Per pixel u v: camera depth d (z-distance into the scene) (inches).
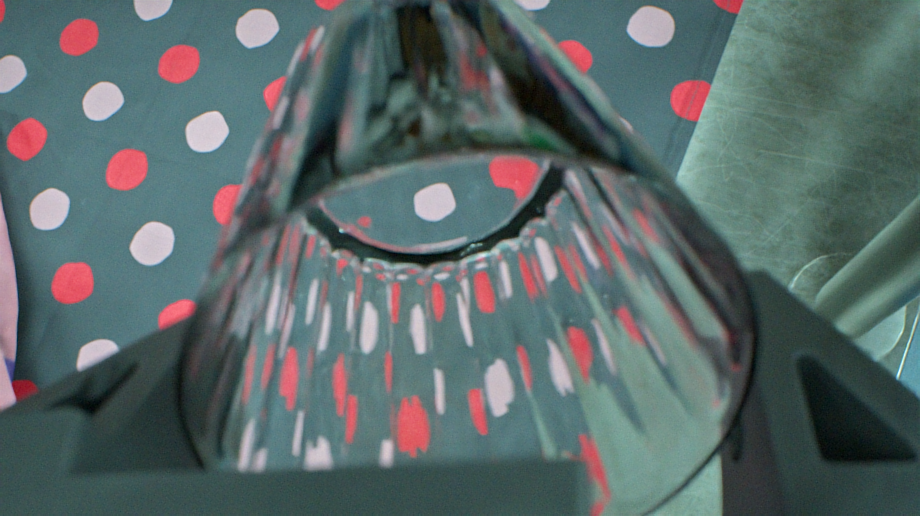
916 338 45.19
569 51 13.02
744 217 12.33
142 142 13.90
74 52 14.39
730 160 12.47
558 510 2.86
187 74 13.97
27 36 14.59
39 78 14.43
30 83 14.45
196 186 13.66
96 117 14.13
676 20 12.82
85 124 14.14
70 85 14.31
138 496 3.26
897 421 3.79
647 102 12.72
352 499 3.05
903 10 12.34
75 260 13.83
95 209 13.90
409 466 3.06
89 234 13.85
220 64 13.90
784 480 3.76
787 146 12.36
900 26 12.32
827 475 3.72
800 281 11.98
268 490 3.14
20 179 14.21
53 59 14.44
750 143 12.46
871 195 12.08
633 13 12.94
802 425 3.88
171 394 4.46
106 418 3.98
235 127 13.71
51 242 13.95
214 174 13.63
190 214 13.63
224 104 13.79
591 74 12.91
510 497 2.92
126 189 13.86
